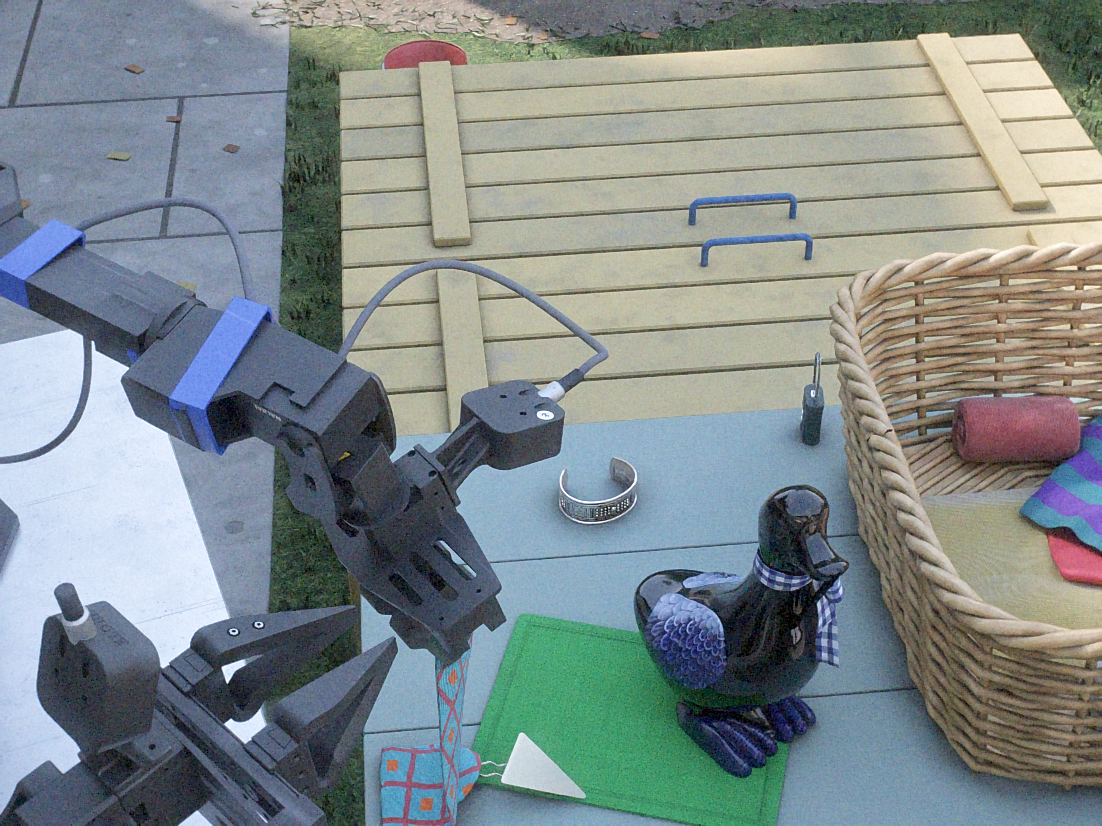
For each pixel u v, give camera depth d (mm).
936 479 1311
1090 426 1333
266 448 2317
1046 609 1165
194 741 775
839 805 1089
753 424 1382
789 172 2432
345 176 2436
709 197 2310
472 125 2543
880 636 1202
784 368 2083
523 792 1100
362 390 854
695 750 1122
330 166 2880
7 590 1261
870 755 1120
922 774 1108
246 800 760
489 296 2209
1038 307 1300
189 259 2669
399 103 2596
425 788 1092
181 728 781
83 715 674
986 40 2734
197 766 726
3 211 950
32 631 1229
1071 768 1067
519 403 937
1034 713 1035
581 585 1243
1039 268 1280
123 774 709
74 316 905
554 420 926
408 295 2209
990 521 1268
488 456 923
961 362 1322
